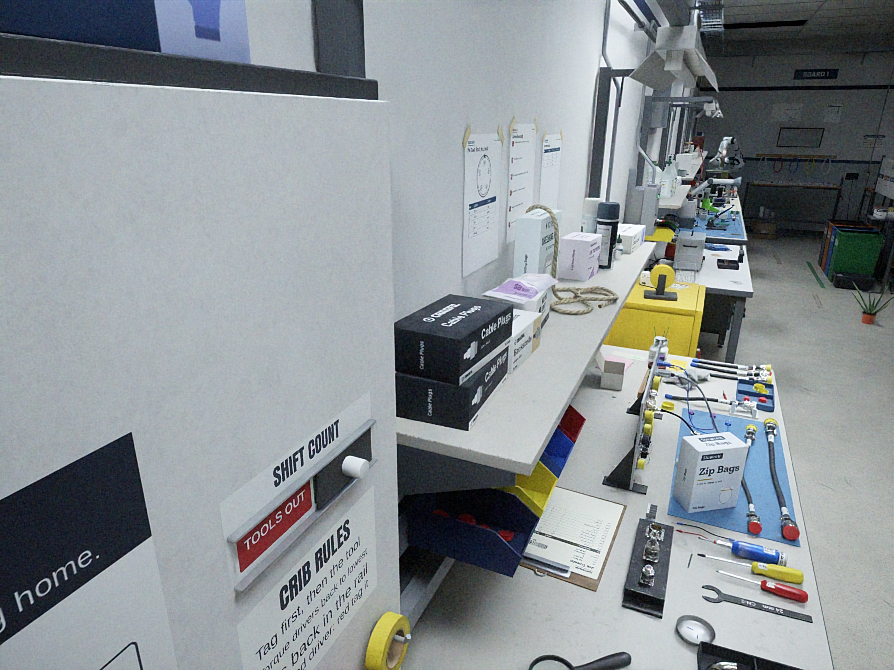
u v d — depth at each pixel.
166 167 0.325
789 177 9.864
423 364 0.858
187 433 0.368
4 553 0.275
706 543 1.323
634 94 3.073
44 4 0.269
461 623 1.107
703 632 1.090
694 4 5.952
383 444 0.620
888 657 2.107
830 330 5.442
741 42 9.560
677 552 1.295
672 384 2.126
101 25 0.296
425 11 0.913
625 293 1.560
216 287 0.372
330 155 0.460
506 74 1.283
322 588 0.547
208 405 0.380
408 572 1.036
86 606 0.319
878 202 9.474
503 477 0.804
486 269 1.352
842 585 2.434
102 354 0.306
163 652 0.376
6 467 0.270
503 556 0.898
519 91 1.379
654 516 1.396
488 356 0.921
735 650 1.019
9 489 0.273
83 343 0.296
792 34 8.915
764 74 9.567
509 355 1.045
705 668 1.015
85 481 0.307
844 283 6.797
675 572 1.237
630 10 2.306
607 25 2.108
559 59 1.654
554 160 1.758
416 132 0.945
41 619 0.296
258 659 0.471
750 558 1.266
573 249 1.666
